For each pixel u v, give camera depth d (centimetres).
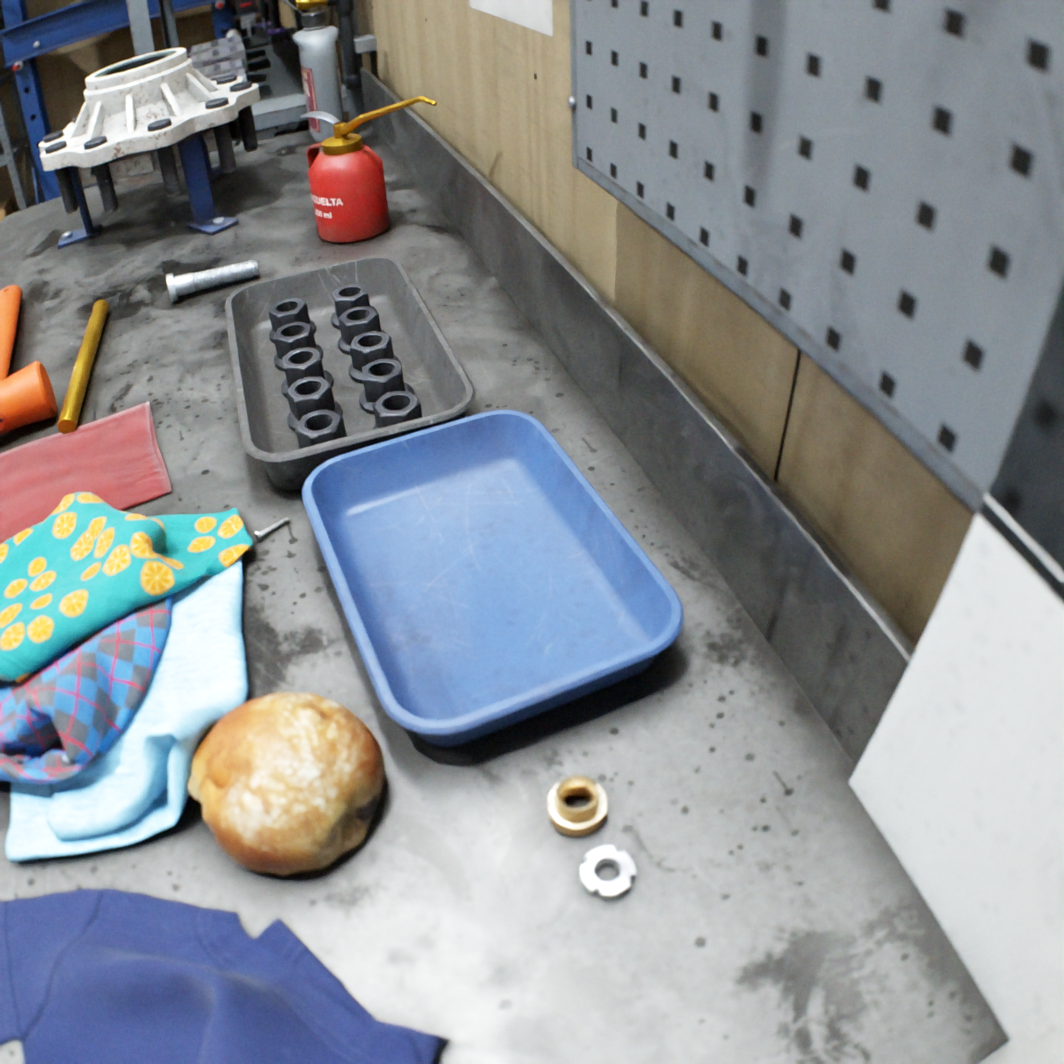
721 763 44.1
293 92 142.6
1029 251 22.5
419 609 52.4
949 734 33.3
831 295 33.6
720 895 38.6
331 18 150.5
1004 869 30.7
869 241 30.0
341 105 122.5
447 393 67.1
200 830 41.4
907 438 31.6
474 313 80.3
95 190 121.7
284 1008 32.7
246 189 112.1
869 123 27.5
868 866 39.0
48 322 85.7
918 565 38.9
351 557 55.5
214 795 38.4
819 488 45.8
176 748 39.8
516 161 78.3
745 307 47.7
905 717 36.4
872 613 38.6
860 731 42.0
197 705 46.2
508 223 76.0
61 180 92.1
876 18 24.6
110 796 41.2
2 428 66.6
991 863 31.6
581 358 67.9
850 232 31.0
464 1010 34.7
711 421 49.9
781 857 39.8
